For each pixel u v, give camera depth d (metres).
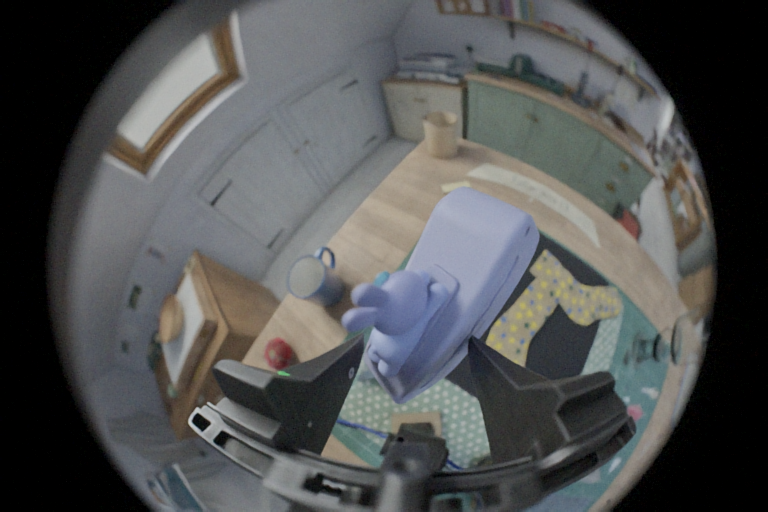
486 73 0.865
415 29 0.967
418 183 0.485
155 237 0.761
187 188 0.839
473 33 0.764
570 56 0.404
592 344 0.237
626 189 0.601
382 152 1.954
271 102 0.966
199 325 0.586
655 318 0.165
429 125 0.417
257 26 0.344
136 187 0.446
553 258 0.320
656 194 0.813
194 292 0.666
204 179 0.904
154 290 0.850
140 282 0.728
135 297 0.703
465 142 0.512
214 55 0.369
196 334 0.575
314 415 0.067
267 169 1.253
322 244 1.655
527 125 0.937
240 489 0.641
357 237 0.463
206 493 0.369
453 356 0.109
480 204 0.079
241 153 1.024
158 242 0.793
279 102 1.008
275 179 1.353
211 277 0.875
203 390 0.604
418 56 1.144
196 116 0.589
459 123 1.339
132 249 0.597
